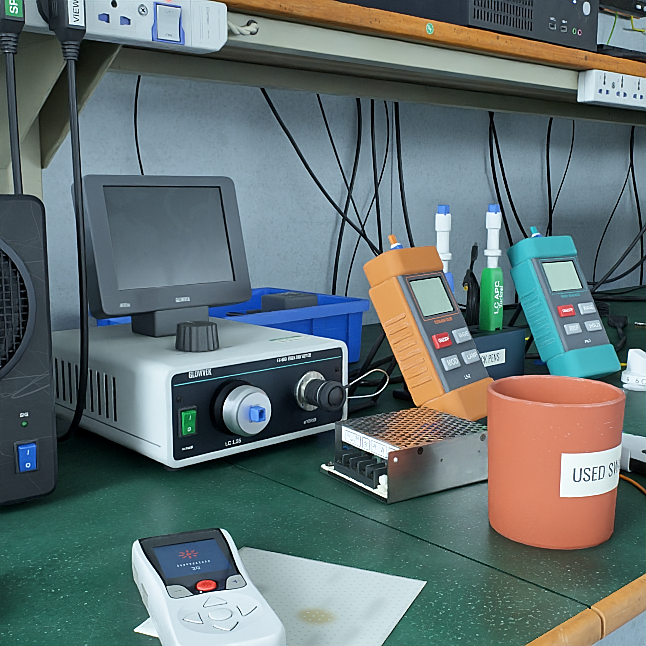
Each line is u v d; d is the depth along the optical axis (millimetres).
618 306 1536
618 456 495
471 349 745
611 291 1771
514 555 480
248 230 1215
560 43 1076
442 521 530
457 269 1537
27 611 417
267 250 1242
